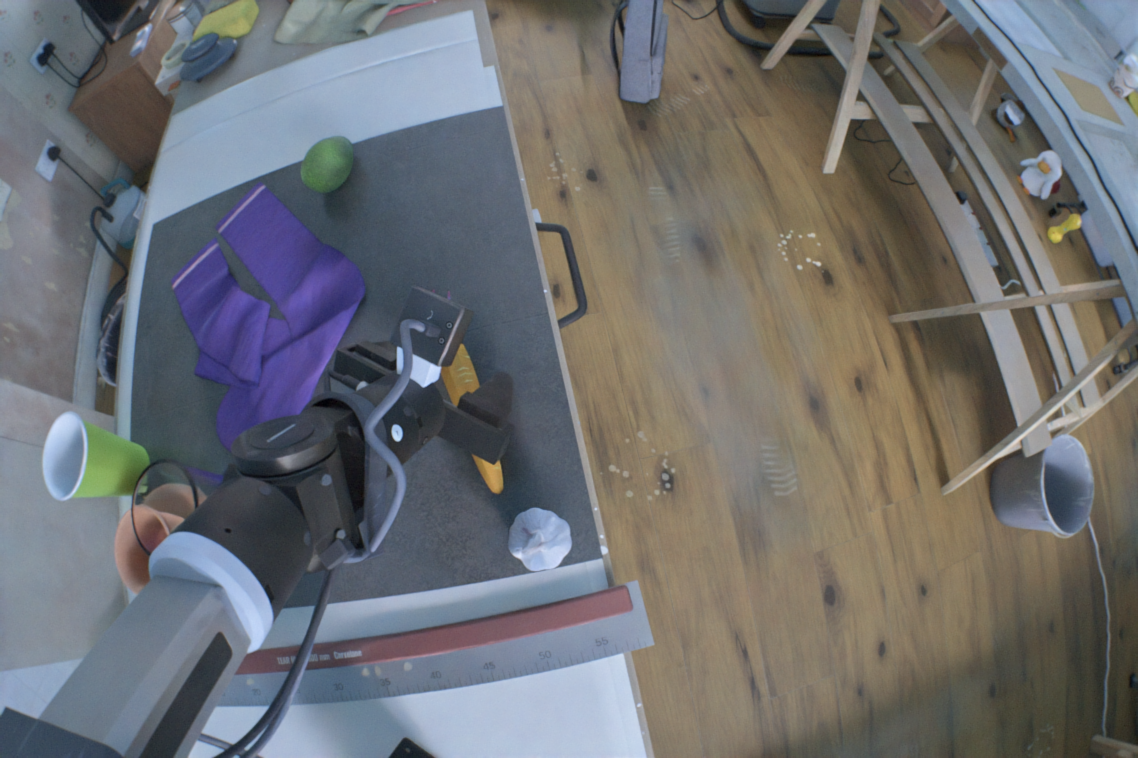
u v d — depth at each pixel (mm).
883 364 1230
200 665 124
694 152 1393
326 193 508
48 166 973
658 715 1032
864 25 937
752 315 1263
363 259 485
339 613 405
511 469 434
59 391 1073
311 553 207
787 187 1365
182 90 587
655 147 1397
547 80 1474
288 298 468
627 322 1259
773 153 1398
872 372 1225
